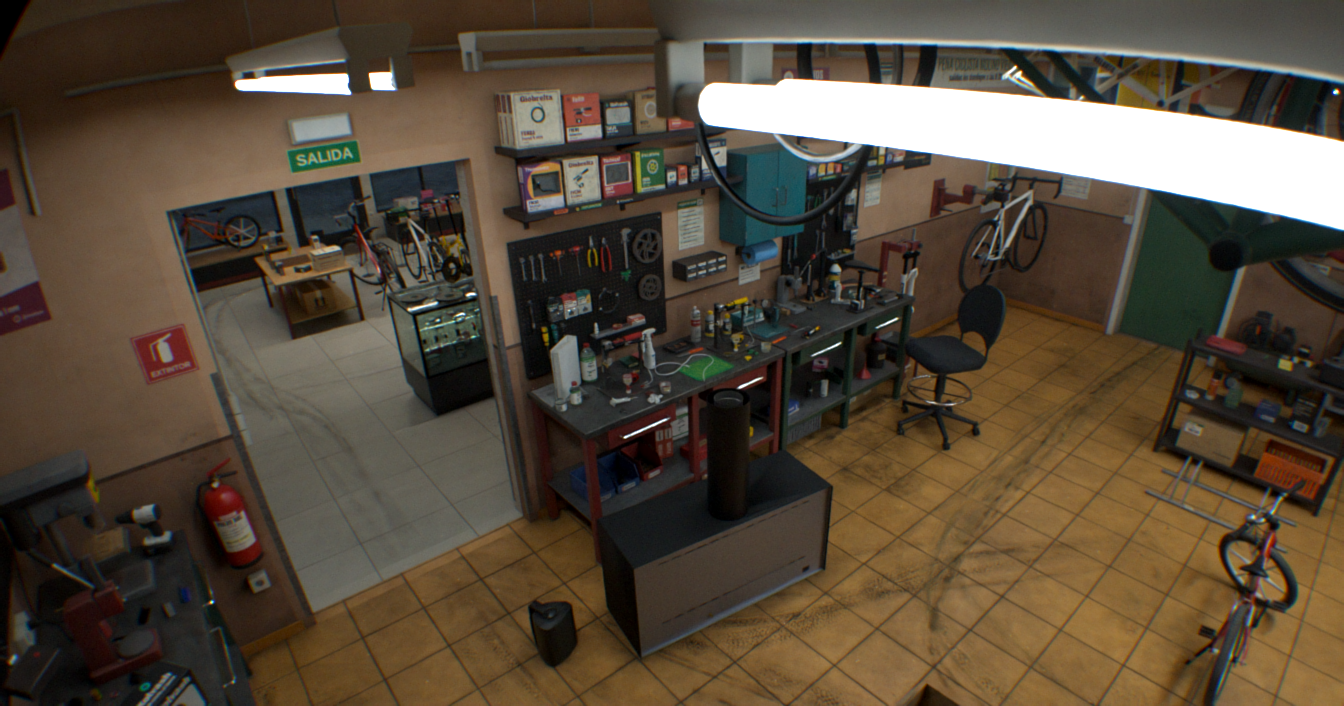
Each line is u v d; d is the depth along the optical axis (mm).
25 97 1885
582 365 3827
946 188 5912
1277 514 4054
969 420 4990
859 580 3681
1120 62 3730
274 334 6948
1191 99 3841
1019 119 297
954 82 5584
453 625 3406
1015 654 3194
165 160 2306
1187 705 2856
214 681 1998
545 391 3785
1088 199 6450
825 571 3748
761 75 510
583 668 3172
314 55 1134
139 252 2347
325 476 4599
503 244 3395
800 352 4378
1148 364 6079
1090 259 6627
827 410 4852
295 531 4058
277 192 9151
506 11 2985
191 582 2398
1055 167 295
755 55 499
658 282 4087
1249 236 770
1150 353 6290
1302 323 5322
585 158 3319
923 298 6474
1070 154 283
